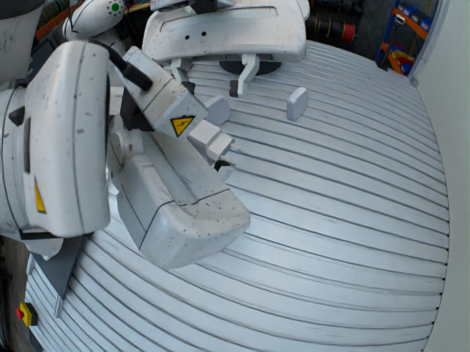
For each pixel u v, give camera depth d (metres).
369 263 0.308
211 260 0.355
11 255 1.079
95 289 0.329
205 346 0.270
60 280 0.311
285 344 0.259
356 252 0.325
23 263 1.047
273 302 0.305
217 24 0.155
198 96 0.574
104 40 0.360
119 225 0.403
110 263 0.360
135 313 0.308
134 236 0.107
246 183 0.424
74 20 0.240
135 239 0.107
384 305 0.254
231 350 0.263
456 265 0.198
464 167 0.256
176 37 0.173
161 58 0.187
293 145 0.457
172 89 0.082
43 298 0.297
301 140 0.472
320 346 0.244
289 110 0.459
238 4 0.141
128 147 0.115
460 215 0.245
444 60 0.297
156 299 0.322
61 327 0.260
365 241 0.332
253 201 0.403
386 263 0.299
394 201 0.366
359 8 1.047
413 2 0.658
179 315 0.305
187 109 0.088
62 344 0.229
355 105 0.508
